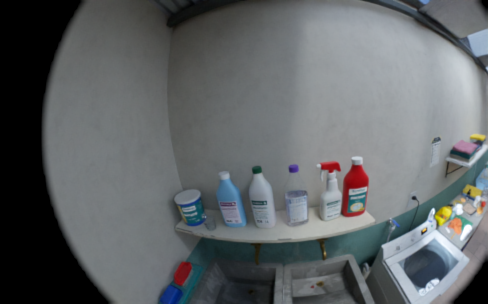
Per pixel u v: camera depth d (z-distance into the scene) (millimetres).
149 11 319
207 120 602
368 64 551
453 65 493
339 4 515
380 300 313
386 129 582
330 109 582
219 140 610
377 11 504
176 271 321
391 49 533
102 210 155
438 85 533
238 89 583
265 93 583
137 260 198
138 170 379
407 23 496
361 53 546
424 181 608
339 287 521
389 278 362
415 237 496
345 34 538
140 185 373
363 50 544
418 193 618
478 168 574
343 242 662
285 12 534
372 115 578
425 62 523
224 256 703
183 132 612
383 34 524
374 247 670
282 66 568
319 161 608
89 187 129
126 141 335
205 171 630
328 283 578
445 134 567
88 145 153
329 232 442
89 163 149
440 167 594
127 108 341
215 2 466
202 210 549
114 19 145
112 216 189
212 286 497
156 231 374
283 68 569
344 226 455
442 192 616
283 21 541
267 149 608
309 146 602
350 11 517
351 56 551
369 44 538
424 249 421
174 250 425
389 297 265
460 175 595
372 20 517
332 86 571
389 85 558
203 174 632
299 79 572
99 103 199
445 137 569
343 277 596
